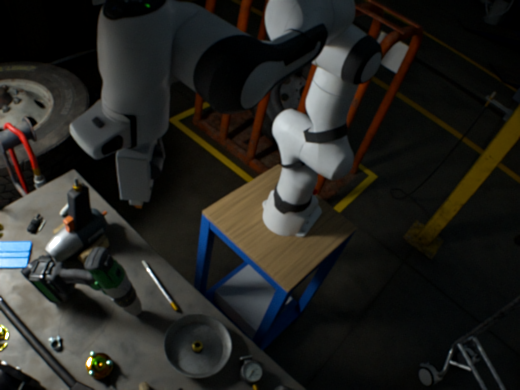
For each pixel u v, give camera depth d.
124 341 0.854
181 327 0.897
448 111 3.760
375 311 2.135
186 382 0.833
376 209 2.621
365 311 2.120
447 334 2.147
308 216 1.298
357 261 2.316
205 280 1.607
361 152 2.614
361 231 2.468
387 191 2.761
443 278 2.392
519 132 1.736
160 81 0.437
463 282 2.412
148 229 2.123
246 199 1.335
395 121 3.368
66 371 0.759
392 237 2.500
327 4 0.579
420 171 3.005
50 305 0.859
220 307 1.772
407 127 3.358
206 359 0.869
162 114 0.479
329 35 0.627
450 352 1.826
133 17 0.363
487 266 2.552
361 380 1.875
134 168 0.523
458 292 2.352
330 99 0.881
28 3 2.084
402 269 2.359
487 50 5.428
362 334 2.031
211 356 0.876
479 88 4.370
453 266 2.475
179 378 0.835
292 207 1.182
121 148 0.475
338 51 0.709
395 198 2.694
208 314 0.941
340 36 0.701
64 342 0.818
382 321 2.106
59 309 0.859
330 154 0.979
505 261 2.627
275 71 0.466
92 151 0.447
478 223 2.801
